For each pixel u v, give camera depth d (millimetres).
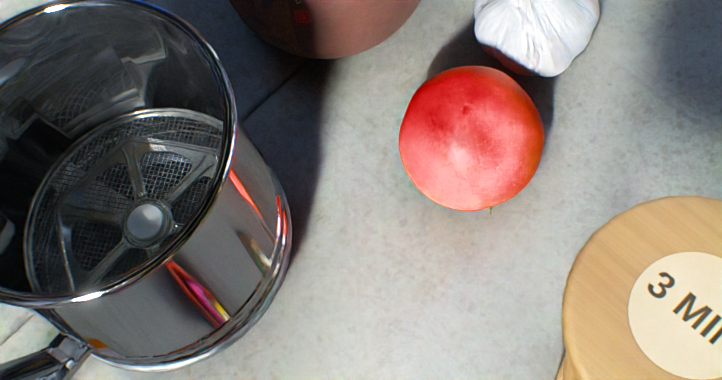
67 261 398
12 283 376
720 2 453
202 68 361
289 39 434
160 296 337
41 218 421
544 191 431
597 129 438
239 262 364
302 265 433
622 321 275
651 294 277
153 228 395
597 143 436
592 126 439
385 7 425
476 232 428
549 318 410
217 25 484
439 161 396
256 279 384
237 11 446
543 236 423
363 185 443
